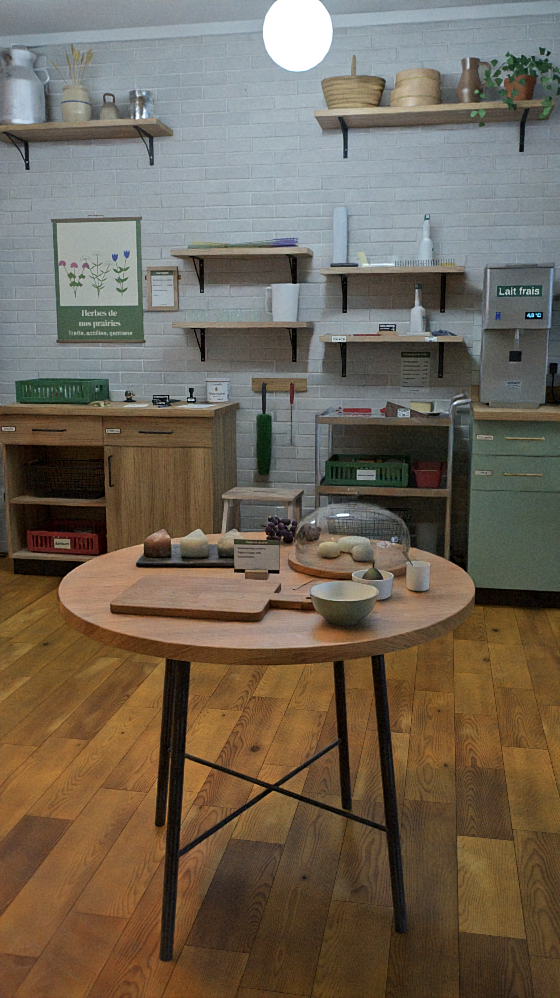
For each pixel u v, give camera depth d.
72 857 2.094
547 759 2.581
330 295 4.488
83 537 4.500
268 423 4.588
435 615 1.643
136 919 1.871
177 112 4.467
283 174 4.425
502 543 3.947
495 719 2.852
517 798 2.362
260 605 1.645
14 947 1.785
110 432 4.298
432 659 3.384
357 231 4.408
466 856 2.098
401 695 3.043
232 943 1.797
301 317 4.534
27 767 2.533
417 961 1.745
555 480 3.856
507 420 3.849
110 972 1.714
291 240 4.282
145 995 1.655
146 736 2.730
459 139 4.247
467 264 4.341
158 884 1.991
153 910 1.900
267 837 2.178
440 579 1.888
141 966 1.731
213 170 4.485
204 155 4.480
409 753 2.618
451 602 1.724
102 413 4.269
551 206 4.224
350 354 4.522
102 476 4.524
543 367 4.074
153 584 1.785
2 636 3.644
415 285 4.272
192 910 1.900
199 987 1.675
